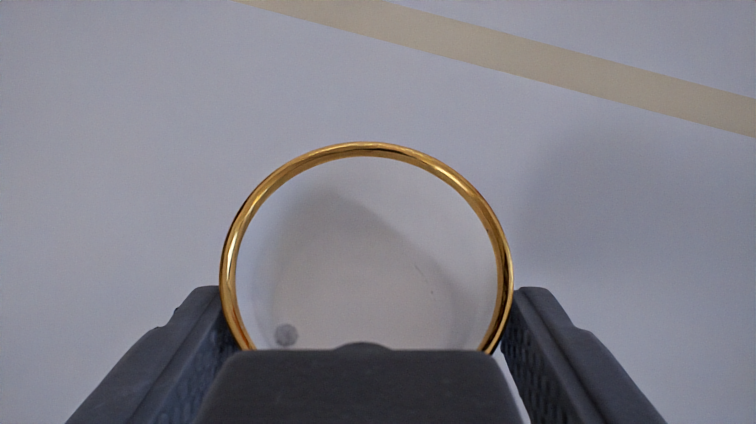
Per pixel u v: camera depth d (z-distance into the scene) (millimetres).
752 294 259
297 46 249
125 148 253
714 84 251
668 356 261
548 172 254
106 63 250
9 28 249
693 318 260
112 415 74
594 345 93
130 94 251
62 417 264
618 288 259
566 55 250
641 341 261
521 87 251
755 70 250
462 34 249
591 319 260
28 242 257
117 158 254
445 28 249
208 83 251
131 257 257
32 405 263
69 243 257
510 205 255
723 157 254
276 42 249
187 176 254
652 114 252
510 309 109
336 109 252
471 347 111
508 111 252
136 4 248
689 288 259
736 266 258
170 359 90
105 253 257
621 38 249
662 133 253
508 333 115
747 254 257
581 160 254
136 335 261
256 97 251
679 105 251
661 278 258
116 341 261
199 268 258
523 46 249
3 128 252
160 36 249
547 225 256
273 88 251
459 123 252
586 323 260
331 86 251
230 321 104
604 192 255
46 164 254
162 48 249
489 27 249
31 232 256
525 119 252
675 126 252
